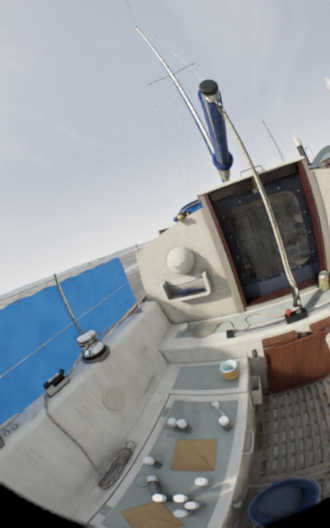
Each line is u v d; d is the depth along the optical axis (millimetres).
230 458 221
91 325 1011
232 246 1033
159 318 1106
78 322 925
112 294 1365
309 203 812
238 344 758
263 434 413
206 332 926
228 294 1019
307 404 450
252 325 823
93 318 1056
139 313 1032
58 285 864
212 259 1020
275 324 717
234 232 1019
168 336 1036
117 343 728
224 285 1019
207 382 665
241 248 1019
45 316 716
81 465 156
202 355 830
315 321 611
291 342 617
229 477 139
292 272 930
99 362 585
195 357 846
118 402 500
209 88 776
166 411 533
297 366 608
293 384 620
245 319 908
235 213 1000
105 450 277
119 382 586
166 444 343
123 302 1459
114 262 1548
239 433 322
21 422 171
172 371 828
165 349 900
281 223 919
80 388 433
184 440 351
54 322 754
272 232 944
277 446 303
